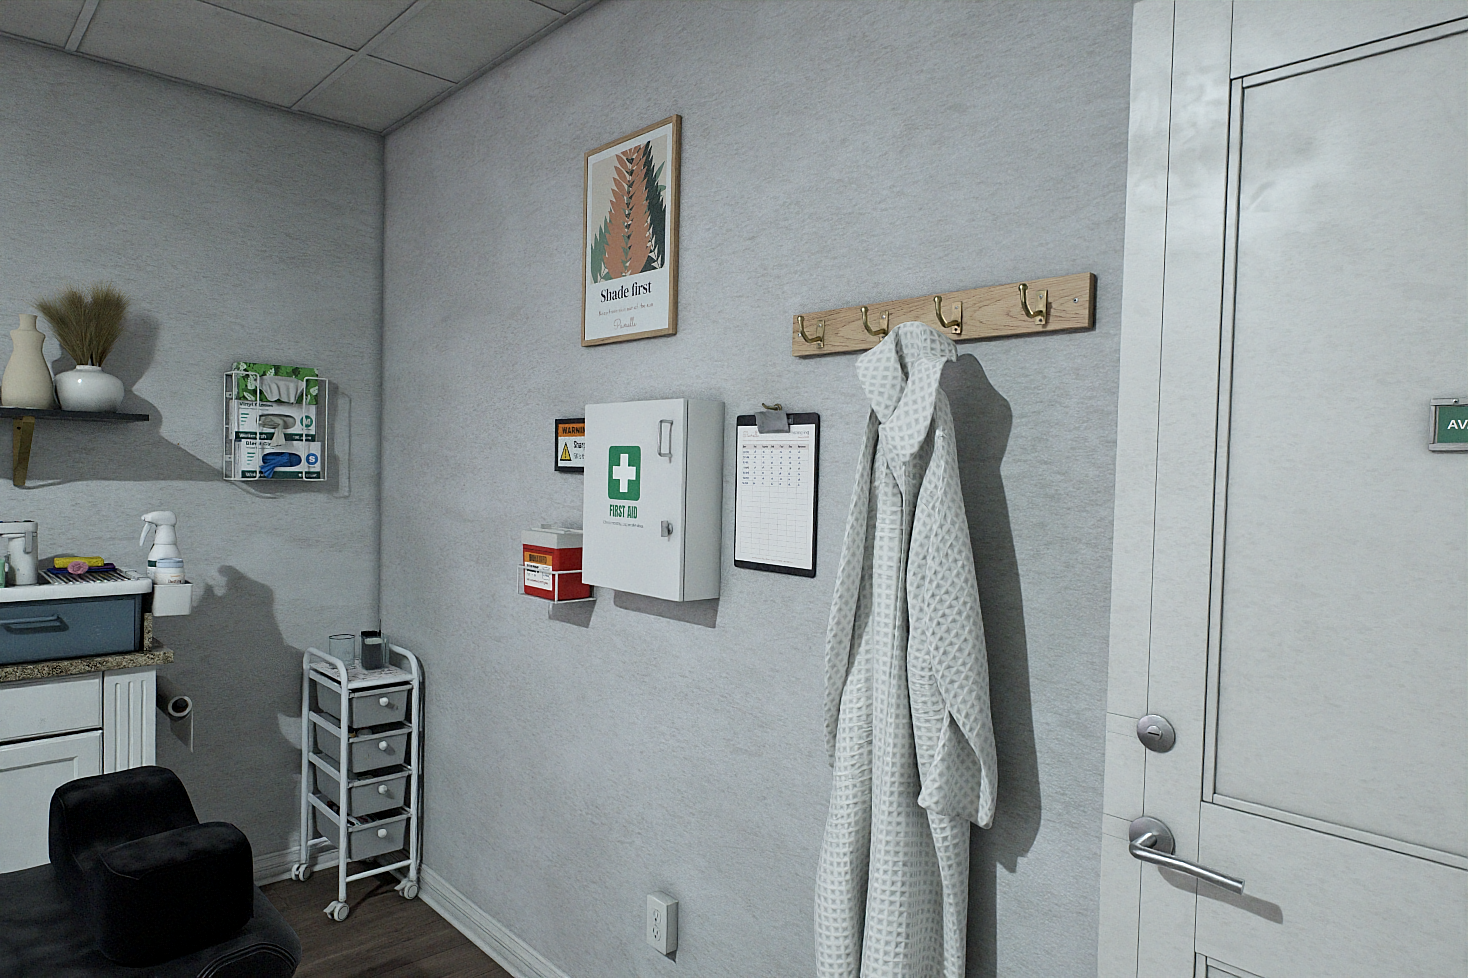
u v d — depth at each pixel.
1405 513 0.943
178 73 2.793
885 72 1.638
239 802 3.046
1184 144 1.088
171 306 2.857
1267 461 1.035
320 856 3.218
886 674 1.430
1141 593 1.127
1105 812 1.161
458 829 2.878
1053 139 1.403
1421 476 0.933
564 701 2.424
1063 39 1.391
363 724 2.900
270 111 3.027
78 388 2.548
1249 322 1.047
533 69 2.528
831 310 1.710
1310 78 1.002
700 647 2.017
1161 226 1.108
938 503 1.363
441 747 2.964
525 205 2.562
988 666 1.489
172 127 2.840
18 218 2.595
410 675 2.994
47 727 2.289
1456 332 0.912
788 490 1.808
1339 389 0.984
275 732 3.114
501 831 2.676
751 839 1.900
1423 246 0.931
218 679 2.989
